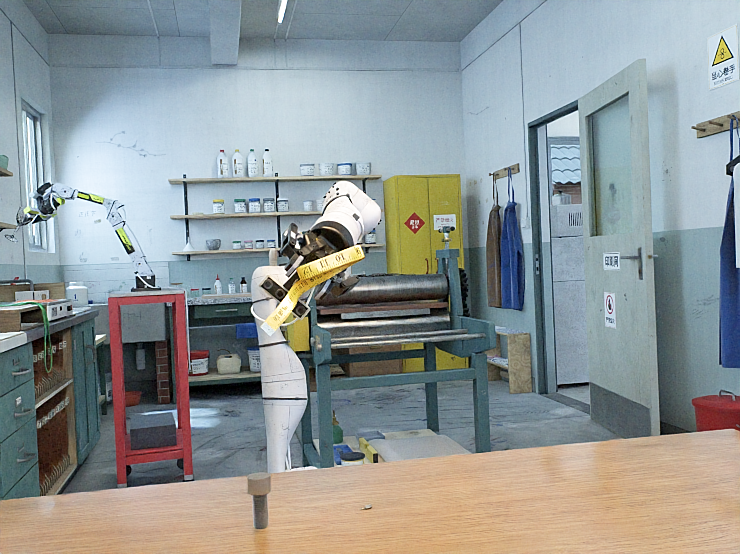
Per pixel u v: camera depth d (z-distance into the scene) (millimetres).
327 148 6443
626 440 1237
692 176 3505
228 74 6262
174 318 3732
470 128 6522
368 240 6392
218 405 5480
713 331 3409
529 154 5321
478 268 6490
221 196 6259
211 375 5805
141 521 943
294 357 1448
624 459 1125
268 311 1438
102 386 5307
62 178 5996
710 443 1196
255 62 6308
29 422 2700
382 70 6526
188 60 6193
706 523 851
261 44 6317
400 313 3108
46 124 5828
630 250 3741
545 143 5364
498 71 5820
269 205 6198
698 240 3484
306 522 911
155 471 3747
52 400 3332
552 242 5501
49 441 3208
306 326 2951
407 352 3571
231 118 6271
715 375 3411
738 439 1213
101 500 1038
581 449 1193
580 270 5550
